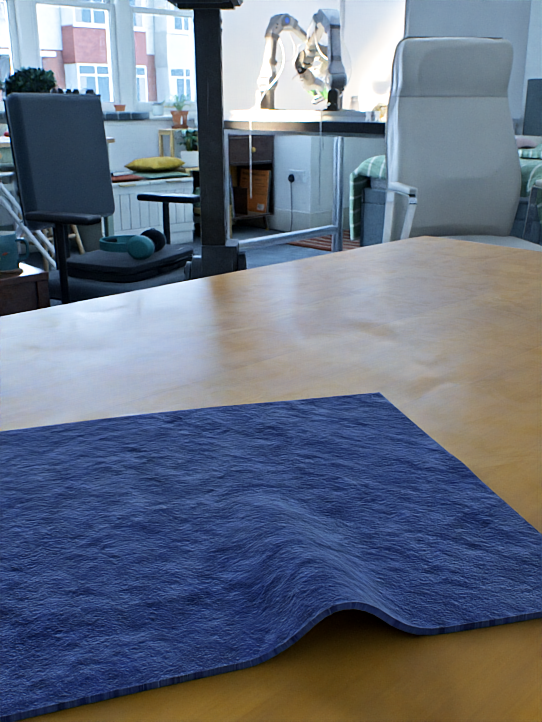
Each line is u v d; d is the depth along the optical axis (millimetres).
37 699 254
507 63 2731
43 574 322
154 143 5564
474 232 2846
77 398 523
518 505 382
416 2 3003
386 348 629
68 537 349
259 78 3640
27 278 2032
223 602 303
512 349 625
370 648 282
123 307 758
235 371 575
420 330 678
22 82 3059
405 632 291
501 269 928
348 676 268
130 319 715
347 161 5850
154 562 330
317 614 275
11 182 4264
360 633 290
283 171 5795
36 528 357
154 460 425
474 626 292
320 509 373
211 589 311
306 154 5591
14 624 291
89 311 743
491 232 2858
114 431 462
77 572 323
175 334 668
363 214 4920
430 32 3113
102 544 344
